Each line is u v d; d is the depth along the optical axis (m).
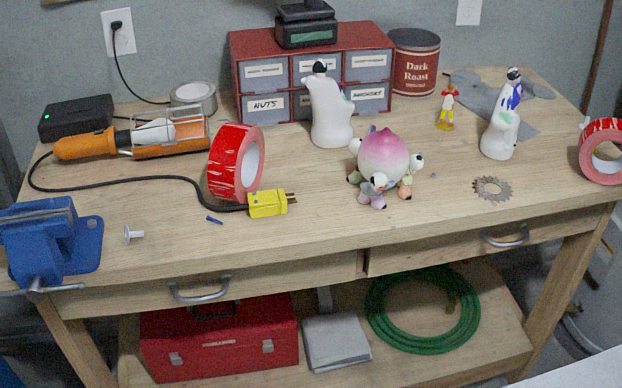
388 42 1.035
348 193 0.903
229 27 1.129
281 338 1.270
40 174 0.955
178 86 1.117
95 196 0.899
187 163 0.976
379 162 0.824
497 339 1.411
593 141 0.879
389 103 1.109
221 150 0.801
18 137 1.162
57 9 0.995
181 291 0.887
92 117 1.030
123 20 1.051
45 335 1.349
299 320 1.487
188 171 0.956
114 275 0.769
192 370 1.287
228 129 0.822
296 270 0.913
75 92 1.133
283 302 1.307
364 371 1.347
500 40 1.293
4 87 1.070
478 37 1.275
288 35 0.974
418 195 0.899
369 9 1.171
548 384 0.663
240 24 1.130
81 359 0.958
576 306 1.560
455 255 0.988
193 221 0.848
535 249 1.911
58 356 1.617
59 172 0.959
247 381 1.322
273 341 1.271
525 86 1.207
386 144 0.825
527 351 1.370
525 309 1.789
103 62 1.106
